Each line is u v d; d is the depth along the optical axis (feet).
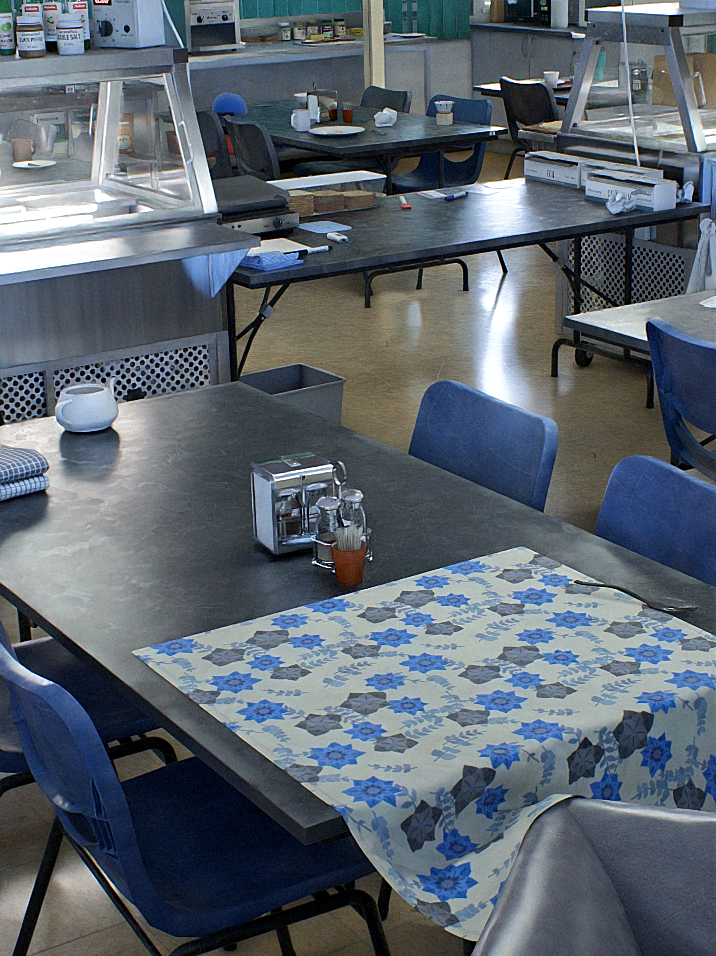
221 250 15.602
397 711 7.660
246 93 37.641
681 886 6.610
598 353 21.090
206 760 7.406
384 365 22.714
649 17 19.843
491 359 22.849
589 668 8.024
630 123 22.077
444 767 7.151
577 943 6.192
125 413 12.225
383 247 17.652
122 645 8.427
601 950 6.253
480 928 6.662
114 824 7.465
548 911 6.280
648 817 6.842
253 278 16.534
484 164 38.995
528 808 7.138
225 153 27.195
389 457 11.105
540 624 8.518
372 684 7.928
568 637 8.361
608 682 7.877
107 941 10.336
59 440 11.658
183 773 9.117
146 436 11.688
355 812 6.846
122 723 9.643
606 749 7.501
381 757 7.257
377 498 10.362
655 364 13.574
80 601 8.971
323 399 19.543
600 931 6.346
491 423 11.358
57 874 11.065
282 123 27.441
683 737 7.731
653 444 19.194
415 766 7.174
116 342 16.293
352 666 8.118
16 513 10.290
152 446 11.471
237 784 7.185
